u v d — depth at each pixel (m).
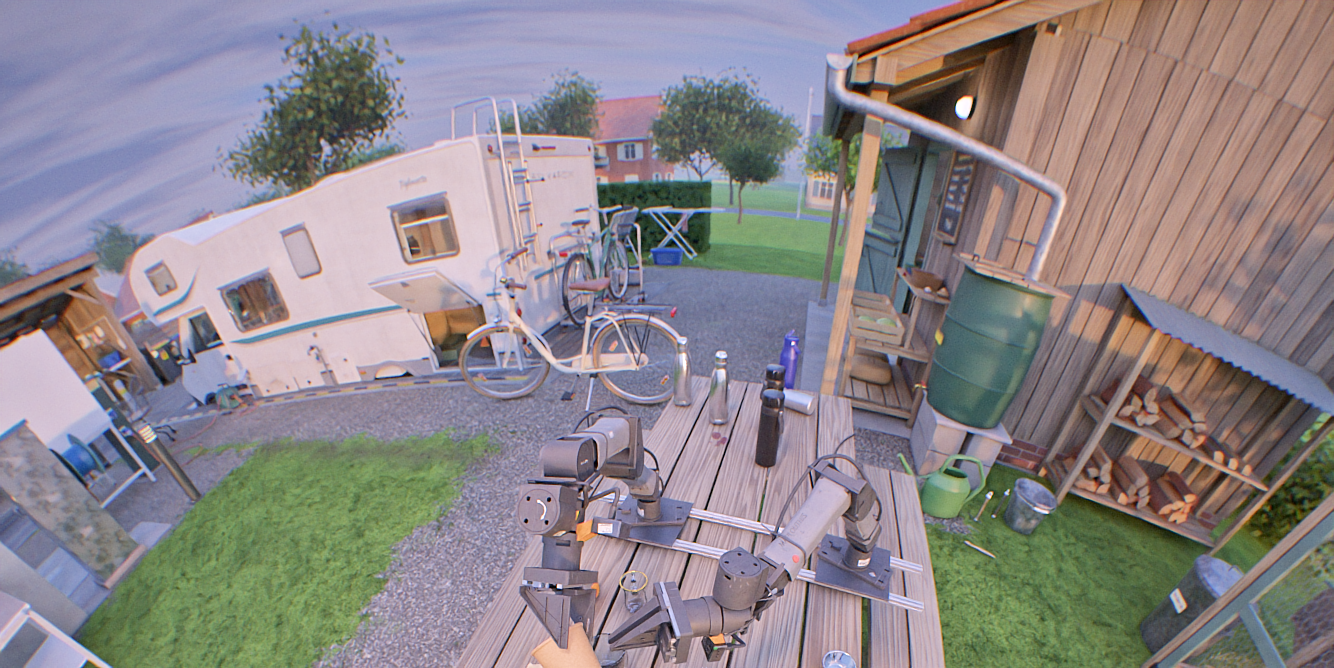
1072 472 2.319
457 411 3.291
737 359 3.699
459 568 2.223
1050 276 1.759
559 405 3.211
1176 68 0.772
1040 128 1.205
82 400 2.408
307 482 2.868
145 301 3.216
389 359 3.803
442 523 2.442
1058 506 2.553
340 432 3.322
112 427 2.771
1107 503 2.370
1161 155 1.051
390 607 2.095
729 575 0.603
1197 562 1.534
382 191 2.414
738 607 0.638
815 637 1.002
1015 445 2.694
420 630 2.006
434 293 2.922
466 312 4.143
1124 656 1.847
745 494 1.294
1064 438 2.455
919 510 1.736
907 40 1.038
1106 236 1.457
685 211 6.154
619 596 1.079
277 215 2.530
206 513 2.830
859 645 0.988
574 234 3.510
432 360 3.762
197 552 2.529
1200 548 2.404
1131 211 1.305
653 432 1.508
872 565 1.077
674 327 4.280
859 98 1.270
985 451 2.351
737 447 1.444
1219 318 1.451
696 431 1.508
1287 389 1.269
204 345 3.913
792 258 7.303
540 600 0.630
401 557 2.299
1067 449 2.545
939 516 2.397
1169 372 1.825
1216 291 1.364
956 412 2.247
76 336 5.052
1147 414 1.818
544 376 3.195
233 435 3.733
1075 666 1.821
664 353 3.797
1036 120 1.180
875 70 1.181
